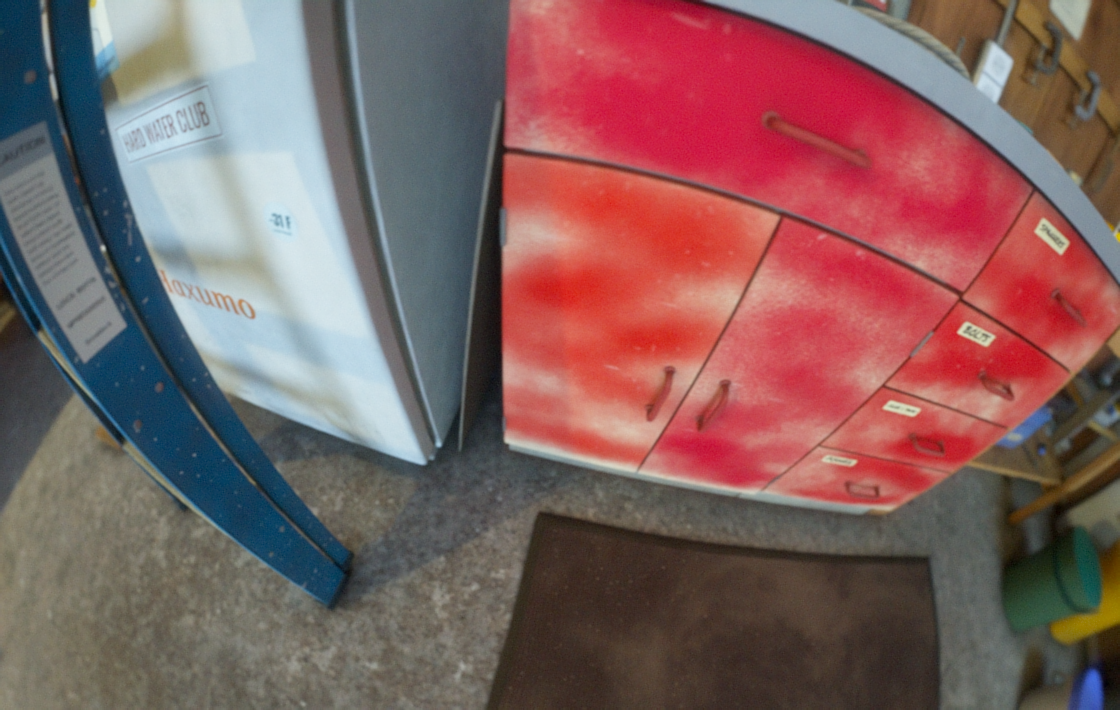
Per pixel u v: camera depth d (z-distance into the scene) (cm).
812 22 17.2
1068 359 25.7
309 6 18.8
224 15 17.2
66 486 60.0
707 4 21.2
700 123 28.6
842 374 45.5
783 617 66.1
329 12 21.0
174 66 20.4
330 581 61.0
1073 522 57.8
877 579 69.6
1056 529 66.5
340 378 58.9
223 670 47.6
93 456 69.6
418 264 55.6
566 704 55.4
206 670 46.2
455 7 38.3
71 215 13.9
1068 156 30.8
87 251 16.3
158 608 51.0
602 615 67.8
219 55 20.2
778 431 58.5
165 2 14.5
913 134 21.2
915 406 45.3
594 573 73.7
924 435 49.3
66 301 15.2
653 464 75.6
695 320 46.1
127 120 25.0
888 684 50.2
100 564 51.2
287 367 61.6
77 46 7.9
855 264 33.5
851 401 48.8
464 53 46.3
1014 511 77.6
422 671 57.7
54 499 55.6
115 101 22.5
